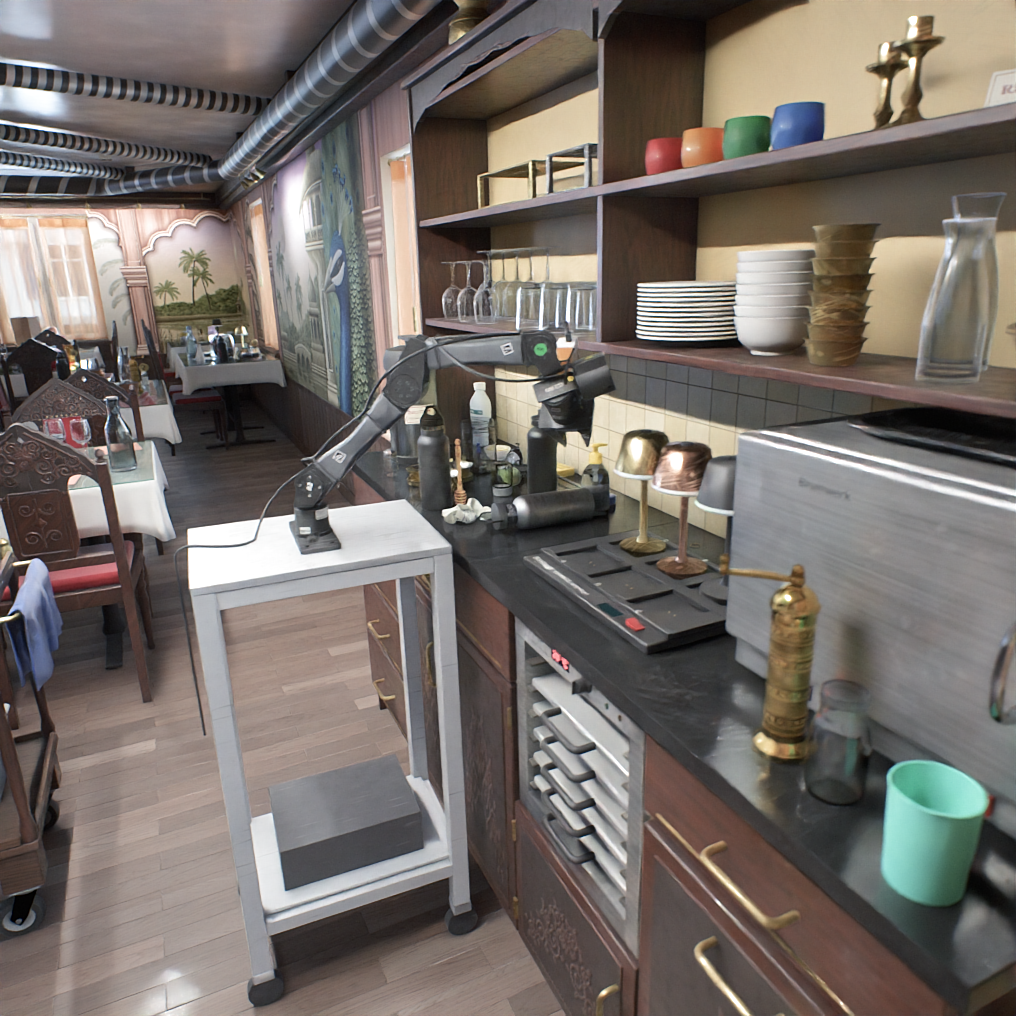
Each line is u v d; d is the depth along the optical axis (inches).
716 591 47.65
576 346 56.24
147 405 168.82
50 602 72.47
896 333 43.93
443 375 93.53
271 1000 61.38
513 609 50.96
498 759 59.54
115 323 309.55
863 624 31.78
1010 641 24.49
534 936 58.12
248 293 313.04
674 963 39.53
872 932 26.08
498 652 56.39
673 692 39.15
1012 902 25.87
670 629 43.48
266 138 158.34
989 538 26.25
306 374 222.59
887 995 26.67
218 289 340.87
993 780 27.48
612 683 40.19
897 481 29.25
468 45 67.88
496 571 55.44
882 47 38.61
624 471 53.40
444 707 59.94
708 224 56.83
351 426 179.81
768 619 37.00
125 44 116.52
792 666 32.29
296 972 64.12
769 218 51.33
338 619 129.13
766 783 32.13
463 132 86.97
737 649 40.71
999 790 27.32
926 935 24.71
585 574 51.42
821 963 29.52
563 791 47.96
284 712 102.19
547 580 52.85
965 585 27.33
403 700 85.91
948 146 34.19
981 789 25.67
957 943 24.39
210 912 70.43
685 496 48.88
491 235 91.28
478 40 66.47
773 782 32.18
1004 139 32.56
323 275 182.77
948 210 40.04
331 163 159.94
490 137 87.55
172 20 106.19
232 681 110.38
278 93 137.18
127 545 113.21
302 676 111.20
